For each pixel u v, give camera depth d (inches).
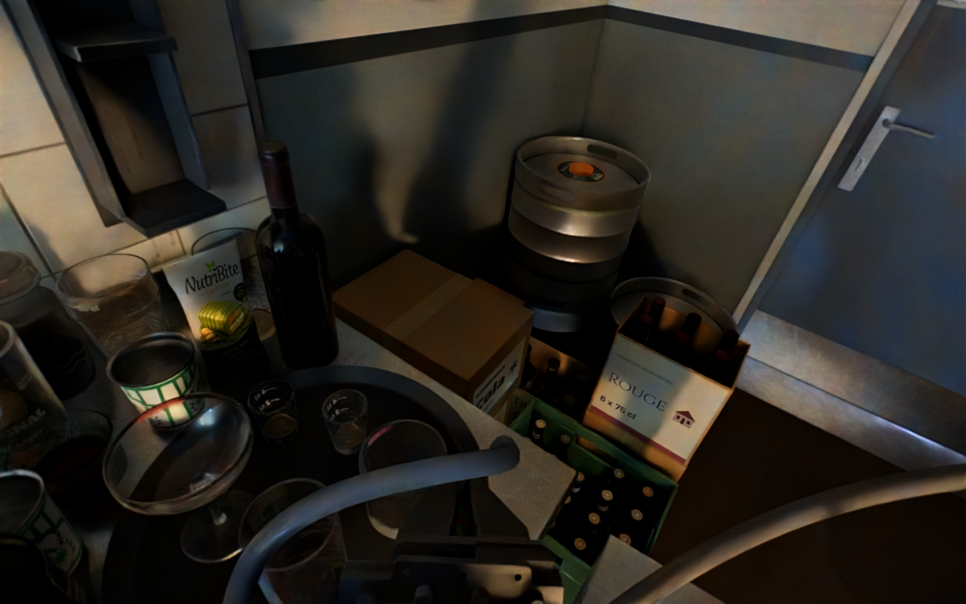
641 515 41.80
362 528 18.85
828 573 54.54
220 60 25.26
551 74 56.44
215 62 25.10
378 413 23.17
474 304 40.26
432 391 23.77
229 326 22.23
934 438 70.64
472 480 9.24
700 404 39.14
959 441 68.90
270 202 19.80
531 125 57.65
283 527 4.26
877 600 52.76
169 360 21.97
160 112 23.70
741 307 69.06
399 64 36.05
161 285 27.08
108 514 18.47
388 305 39.03
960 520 61.63
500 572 6.68
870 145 58.83
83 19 19.90
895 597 53.21
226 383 23.87
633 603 4.78
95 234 23.84
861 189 61.60
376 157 38.17
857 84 50.83
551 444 51.49
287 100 29.65
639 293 63.01
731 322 57.29
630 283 62.43
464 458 4.39
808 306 72.10
